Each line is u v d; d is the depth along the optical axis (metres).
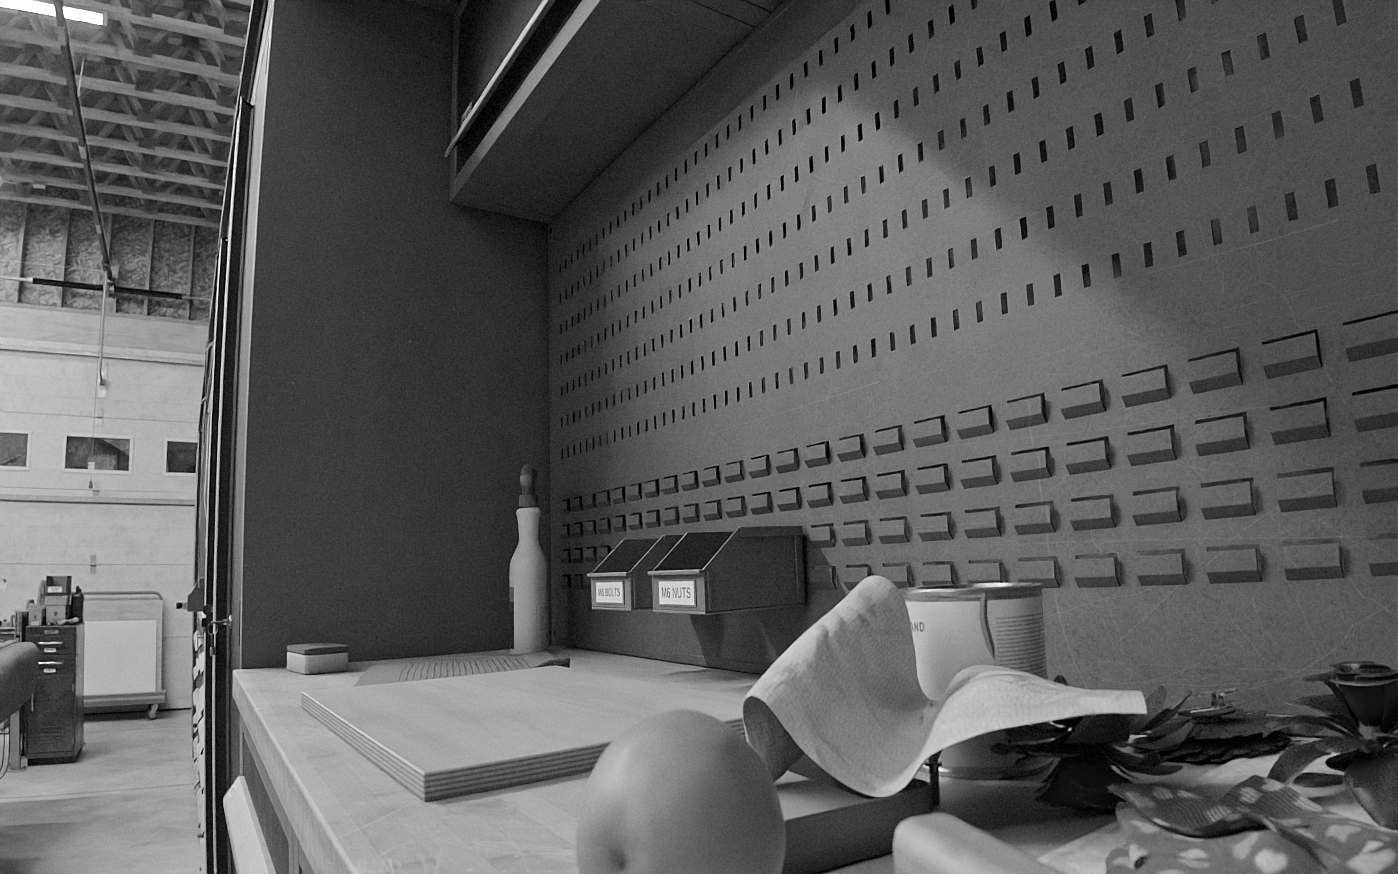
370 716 0.665
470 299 1.466
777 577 0.863
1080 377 0.627
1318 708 0.347
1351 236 0.465
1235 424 0.520
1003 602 0.475
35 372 7.141
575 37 1.023
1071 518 0.623
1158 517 0.566
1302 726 0.396
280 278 1.290
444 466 1.403
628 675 1.007
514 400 1.490
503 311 1.499
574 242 1.458
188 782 4.751
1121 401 0.598
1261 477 0.509
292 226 1.309
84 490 7.276
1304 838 0.275
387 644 1.315
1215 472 0.536
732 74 1.054
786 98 0.956
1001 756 0.464
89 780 4.682
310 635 1.251
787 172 0.949
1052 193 0.654
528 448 1.493
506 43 1.244
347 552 1.298
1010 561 0.675
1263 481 0.508
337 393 1.319
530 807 0.453
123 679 7.097
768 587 0.855
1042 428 0.654
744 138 1.025
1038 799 0.393
